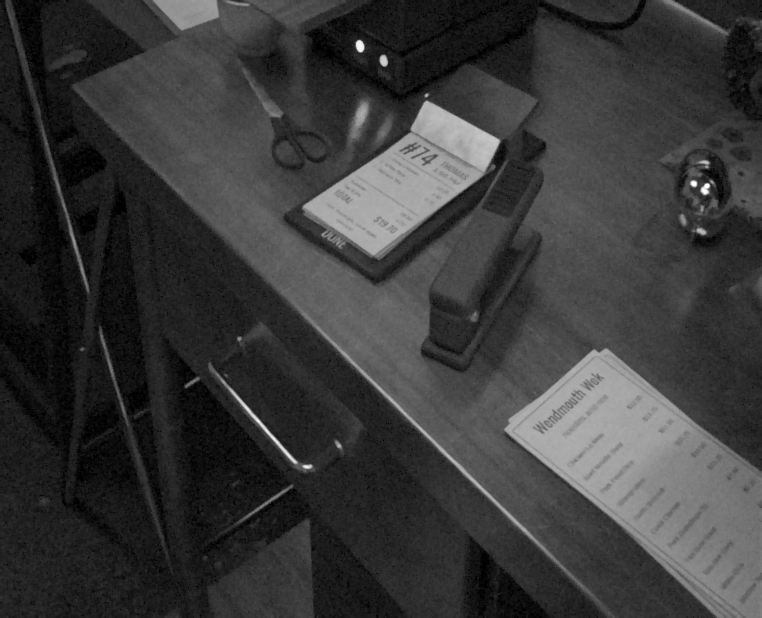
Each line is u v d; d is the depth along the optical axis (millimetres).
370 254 885
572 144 1011
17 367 2028
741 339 829
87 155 1783
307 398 932
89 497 1943
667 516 708
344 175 964
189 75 1095
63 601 1786
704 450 747
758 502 714
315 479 968
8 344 2217
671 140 1018
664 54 1131
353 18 1063
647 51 1134
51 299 1812
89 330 1518
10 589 1799
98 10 1309
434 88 1017
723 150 1006
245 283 906
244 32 1089
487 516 731
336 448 913
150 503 1619
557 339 830
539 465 744
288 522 1910
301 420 954
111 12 1304
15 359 2043
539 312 851
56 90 1843
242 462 2004
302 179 971
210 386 1089
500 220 836
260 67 1105
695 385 795
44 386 2134
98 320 1506
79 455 1789
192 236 960
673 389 792
